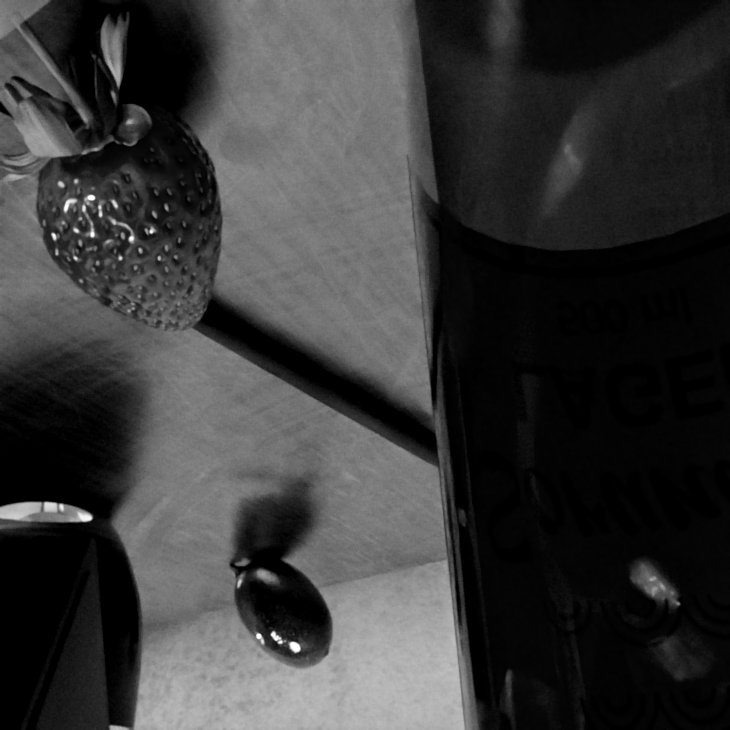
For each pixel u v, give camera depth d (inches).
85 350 8.97
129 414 10.38
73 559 2.29
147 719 20.42
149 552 15.30
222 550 15.55
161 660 20.78
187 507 13.41
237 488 12.86
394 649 18.08
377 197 7.17
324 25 5.60
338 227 7.49
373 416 10.44
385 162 6.80
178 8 5.39
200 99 6.07
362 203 7.22
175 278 5.68
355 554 16.47
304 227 7.45
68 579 2.23
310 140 6.52
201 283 6.01
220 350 9.20
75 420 10.40
